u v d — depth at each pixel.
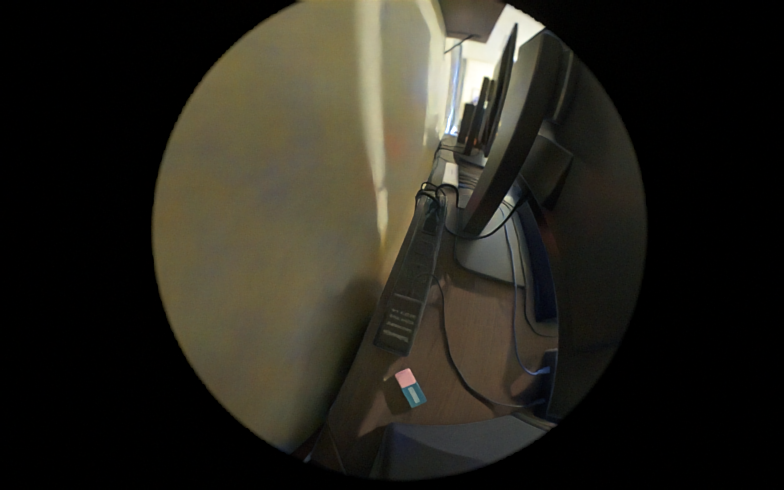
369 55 0.073
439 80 0.420
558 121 0.064
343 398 0.102
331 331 0.169
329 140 0.091
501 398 0.086
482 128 0.454
